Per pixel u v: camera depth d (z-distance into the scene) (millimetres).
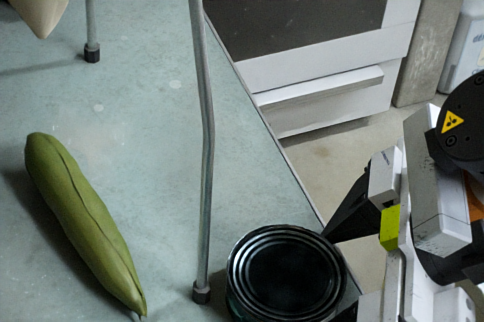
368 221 778
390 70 2005
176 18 972
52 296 766
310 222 830
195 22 594
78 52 932
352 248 1932
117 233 773
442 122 621
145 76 920
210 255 802
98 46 918
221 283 786
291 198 844
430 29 2029
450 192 631
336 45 1876
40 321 752
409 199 714
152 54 938
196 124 888
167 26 964
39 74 911
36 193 827
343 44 1881
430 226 621
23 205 818
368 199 759
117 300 769
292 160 2058
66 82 907
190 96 909
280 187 851
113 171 847
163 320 761
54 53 929
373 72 1950
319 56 1879
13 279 773
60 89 901
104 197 829
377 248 1936
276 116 1970
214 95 912
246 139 881
